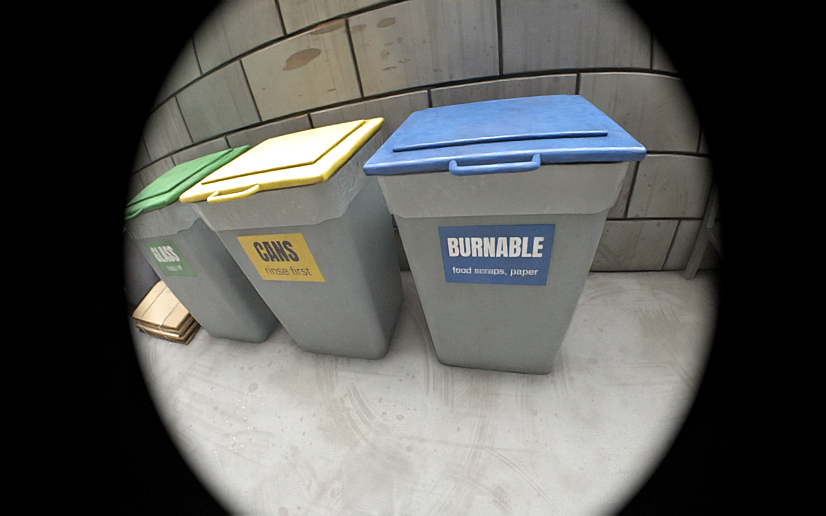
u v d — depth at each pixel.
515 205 0.421
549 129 0.387
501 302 0.559
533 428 0.600
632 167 0.705
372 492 0.554
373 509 0.528
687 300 0.751
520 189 0.403
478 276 0.528
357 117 0.792
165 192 0.610
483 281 0.533
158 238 0.682
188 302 0.872
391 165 0.413
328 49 0.697
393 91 0.734
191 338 1.015
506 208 0.427
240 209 0.542
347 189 0.547
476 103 0.600
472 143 0.410
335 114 0.798
